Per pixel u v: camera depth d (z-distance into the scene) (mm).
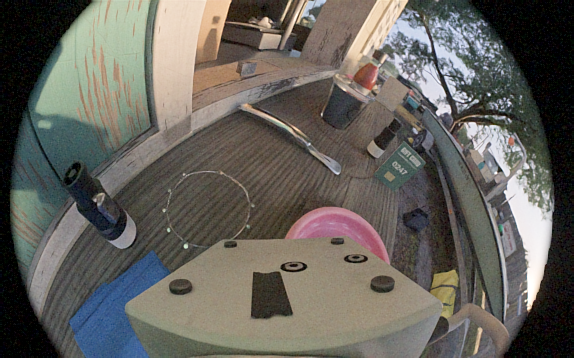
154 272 112
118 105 92
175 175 170
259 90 281
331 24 472
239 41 533
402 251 1476
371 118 458
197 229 151
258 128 252
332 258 57
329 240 81
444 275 1283
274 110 294
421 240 1680
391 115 608
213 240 151
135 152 139
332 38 523
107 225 80
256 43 518
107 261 99
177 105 155
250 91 261
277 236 173
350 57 624
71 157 65
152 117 146
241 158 211
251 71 286
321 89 445
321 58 618
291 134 241
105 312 70
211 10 219
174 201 156
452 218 1657
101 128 87
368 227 177
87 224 104
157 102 127
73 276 67
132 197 140
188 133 207
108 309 74
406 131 3891
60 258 63
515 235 1340
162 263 123
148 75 104
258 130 249
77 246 84
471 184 1266
